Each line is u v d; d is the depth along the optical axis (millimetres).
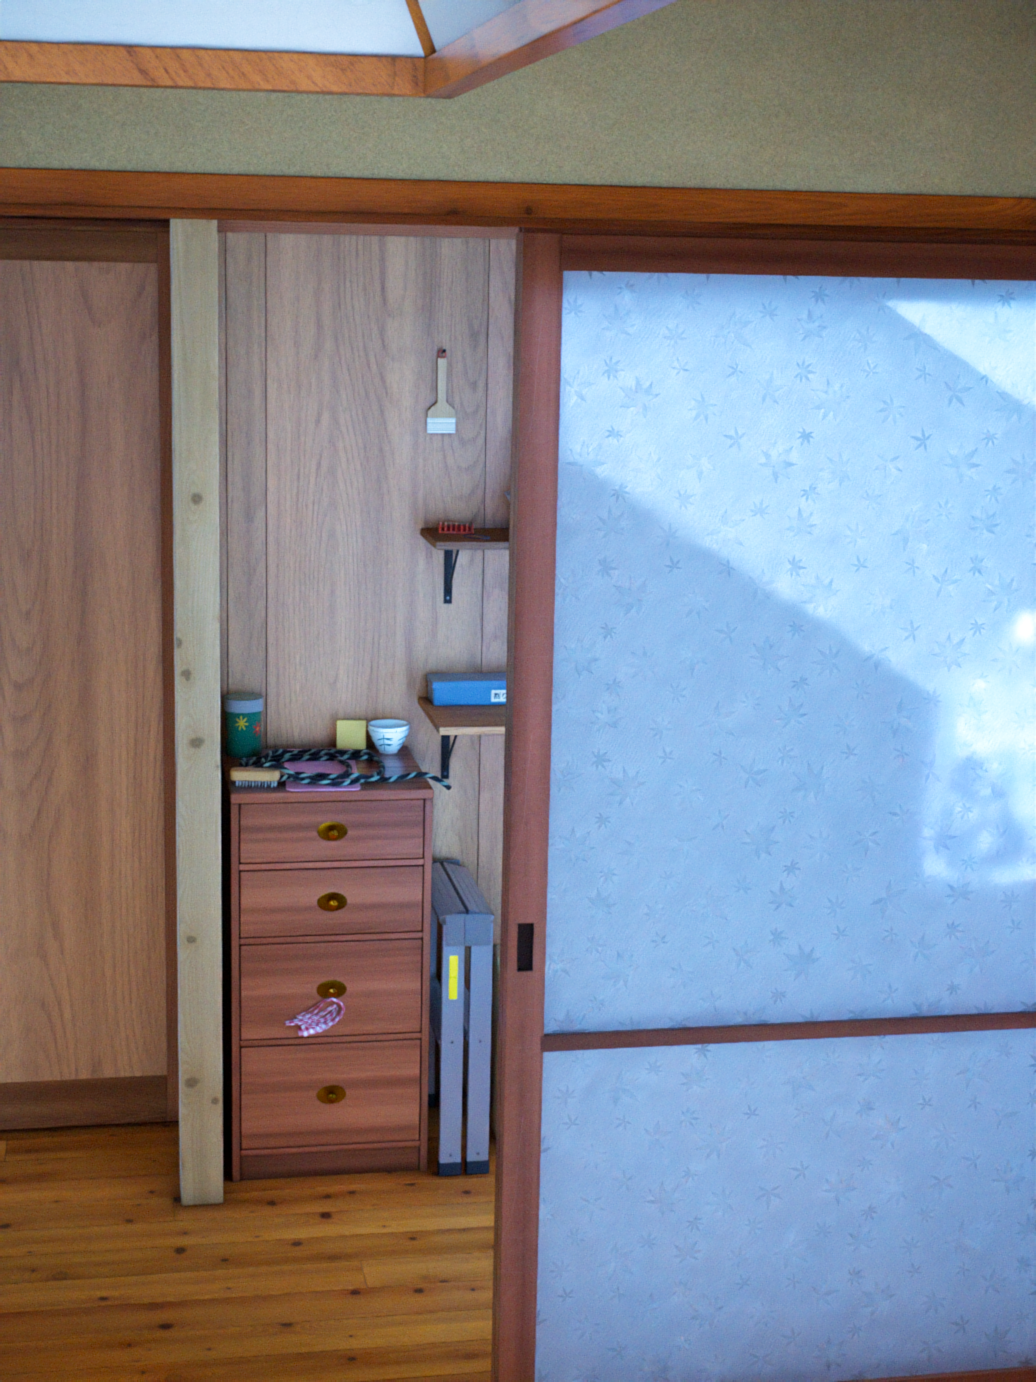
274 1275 3858
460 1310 3746
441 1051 4235
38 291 4139
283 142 2792
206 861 4000
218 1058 4082
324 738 4492
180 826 3977
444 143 2831
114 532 4259
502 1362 3230
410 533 4438
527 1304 3218
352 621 4453
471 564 4476
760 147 2911
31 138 2733
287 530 4389
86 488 4232
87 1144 4403
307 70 860
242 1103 4207
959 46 2934
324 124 2797
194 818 3979
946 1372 3395
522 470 2960
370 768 4297
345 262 4302
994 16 2935
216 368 3821
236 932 4137
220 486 4346
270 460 4354
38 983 4415
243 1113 4212
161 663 4330
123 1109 4493
